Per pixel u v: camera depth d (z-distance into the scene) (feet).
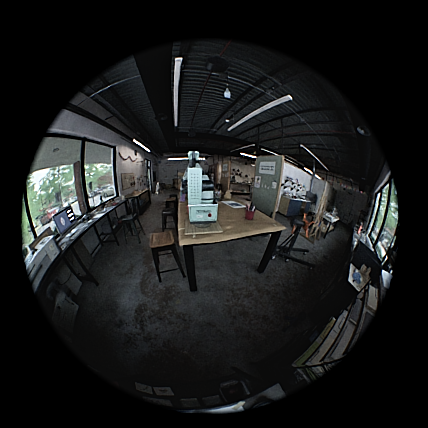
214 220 3.283
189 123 11.124
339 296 1.240
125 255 5.677
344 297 1.006
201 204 2.956
